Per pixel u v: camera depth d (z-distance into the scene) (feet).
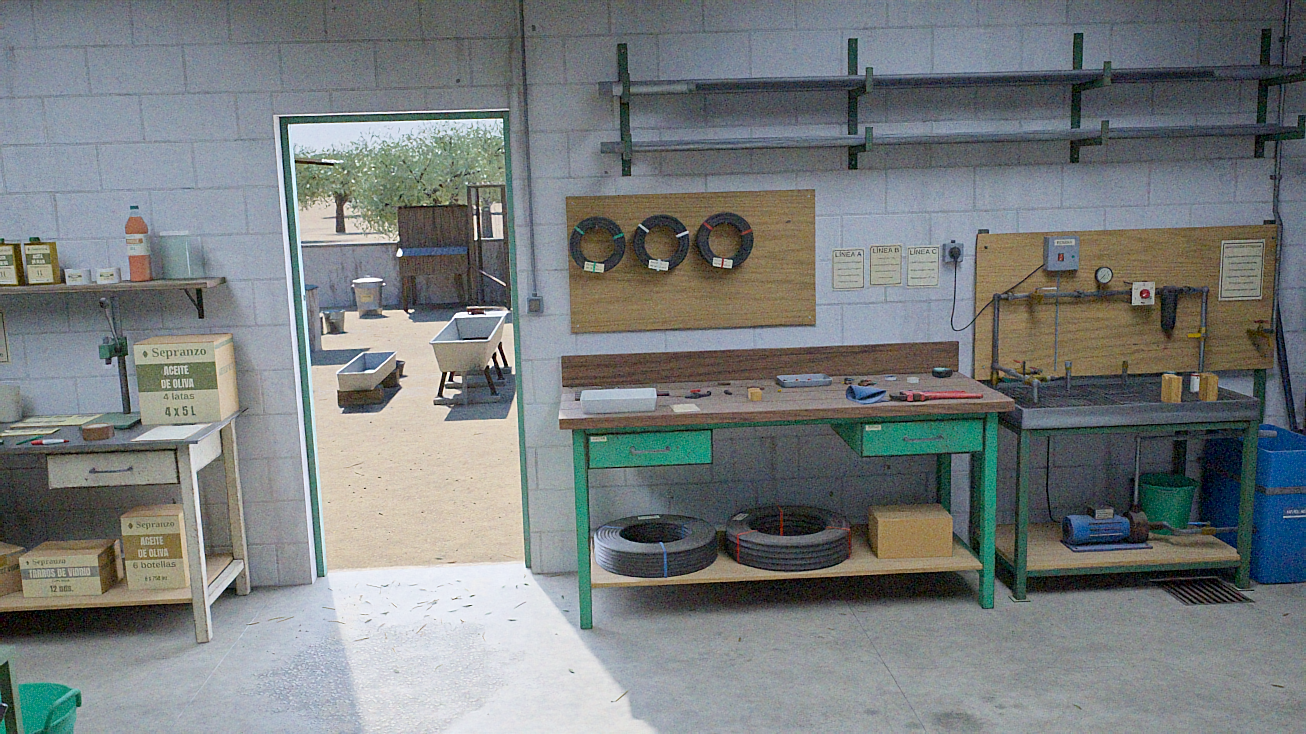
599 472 16.722
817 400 14.810
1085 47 16.093
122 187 15.659
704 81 15.428
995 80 15.310
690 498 16.869
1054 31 16.030
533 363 16.403
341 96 15.624
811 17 15.808
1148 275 16.518
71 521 16.395
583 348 16.403
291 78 15.548
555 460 16.655
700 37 15.766
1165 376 15.294
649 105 15.881
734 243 16.205
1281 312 16.912
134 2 15.266
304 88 15.580
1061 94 16.182
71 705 11.352
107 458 14.231
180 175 15.678
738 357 16.410
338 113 15.668
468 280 53.409
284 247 15.930
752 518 15.984
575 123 15.863
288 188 16.073
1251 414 15.002
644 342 16.439
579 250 15.857
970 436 14.640
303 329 16.416
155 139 15.579
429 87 15.677
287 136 15.953
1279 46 16.246
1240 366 16.829
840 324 16.565
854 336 16.599
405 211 52.716
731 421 14.284
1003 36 16.002
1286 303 16.893
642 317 16.307
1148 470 17.206
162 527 14.821
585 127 15.880
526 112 15.736
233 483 16.087
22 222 15.662
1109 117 16.284
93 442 14.157
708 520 16.944
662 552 14.753
